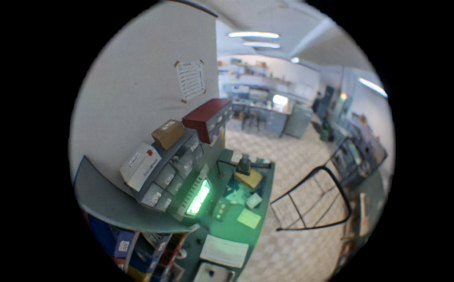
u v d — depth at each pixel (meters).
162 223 0.214
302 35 0.749
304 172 1.694
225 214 0.590
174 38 0.150
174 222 0.310
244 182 0.726
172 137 0.273
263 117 2.932
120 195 0.126
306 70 1.352
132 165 0.160
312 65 2.952
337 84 1.656
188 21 0.114
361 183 0.640
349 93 1.095
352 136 1.205
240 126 2.866
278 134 2.601
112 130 0.120
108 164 0.114
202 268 0.265
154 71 0.184
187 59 0.281
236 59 1.759
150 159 0.200
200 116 0.408
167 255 0.186
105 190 0.066
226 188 0.752
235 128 2.794
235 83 2.422
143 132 0.243
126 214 0.090
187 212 0.351
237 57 1.824
